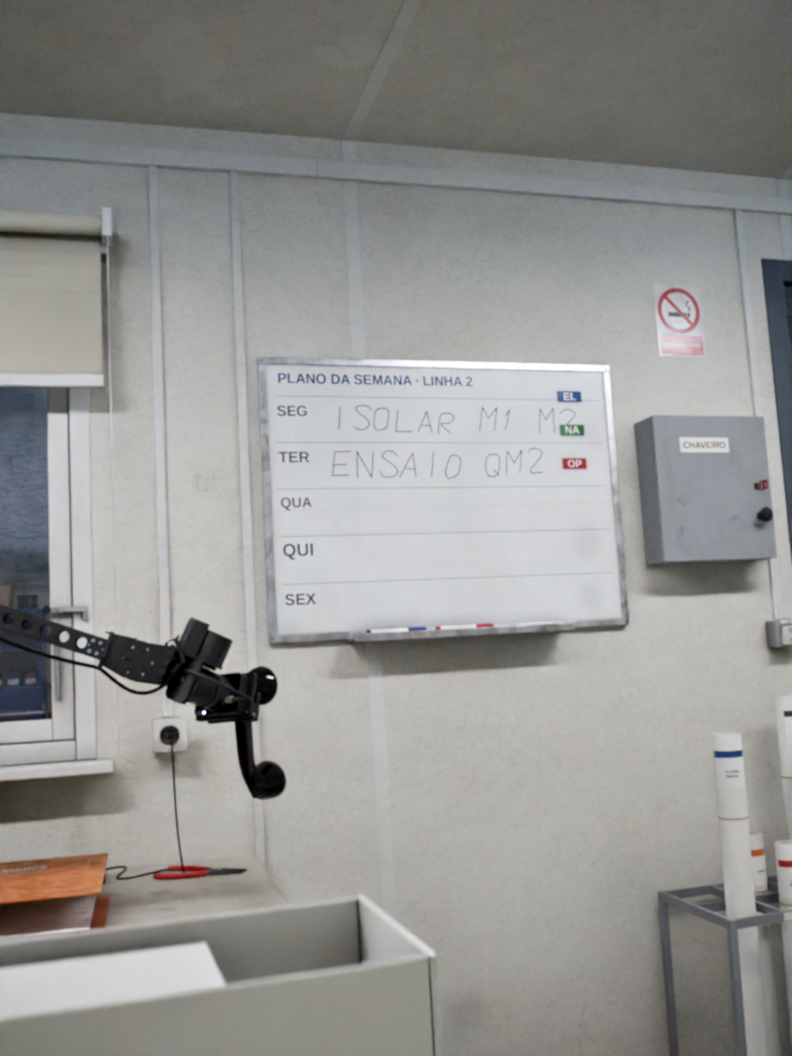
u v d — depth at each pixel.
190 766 2.088
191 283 2.212
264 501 2.181
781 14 1.949
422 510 2.278
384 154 2.373
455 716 2.252
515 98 2.209
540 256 2.451
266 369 2.221
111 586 2.089
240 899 1.703
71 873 1.612
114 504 2.111
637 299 2.509
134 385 2.152
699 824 2.380
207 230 2.236
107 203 2.184
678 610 2.433
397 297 2.338
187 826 2.071
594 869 2.296
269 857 2.107
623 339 2.484
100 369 2.071
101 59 1.977
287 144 2.312
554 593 2.339
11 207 2.128
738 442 2.432
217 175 2.258
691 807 2.379
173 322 2.191
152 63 2.001
